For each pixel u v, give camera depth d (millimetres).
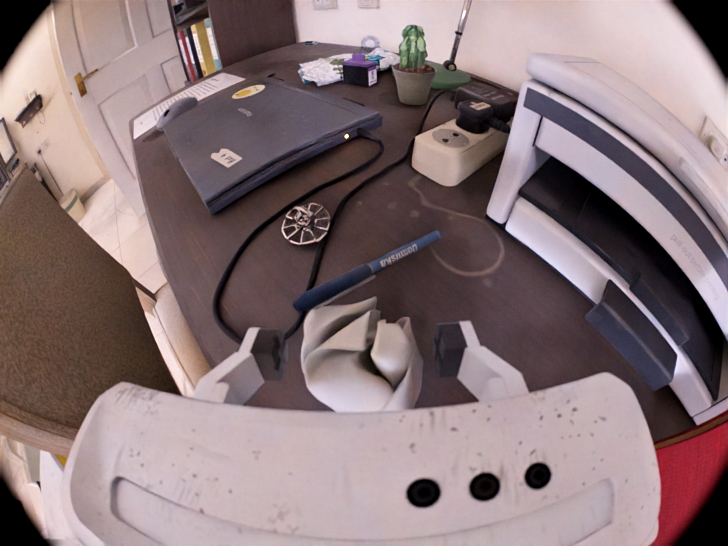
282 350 123
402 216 247
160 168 337
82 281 248
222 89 519
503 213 213
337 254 227
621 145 100
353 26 630
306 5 661
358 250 228
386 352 128
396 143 314
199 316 201
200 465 57
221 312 202
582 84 98
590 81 94
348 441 67
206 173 267
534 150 164
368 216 248
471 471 56
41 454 163
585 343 171
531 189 189
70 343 159
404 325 153
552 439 58
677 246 93
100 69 676
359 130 311
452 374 113
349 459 62
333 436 68
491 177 277
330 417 74
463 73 443
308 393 169
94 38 501
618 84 117
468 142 249
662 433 109
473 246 226
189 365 446
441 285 207
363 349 130
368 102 388
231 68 655
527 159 167
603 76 118
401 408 115
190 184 300
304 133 293
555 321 184
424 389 167
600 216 168
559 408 65
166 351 958
